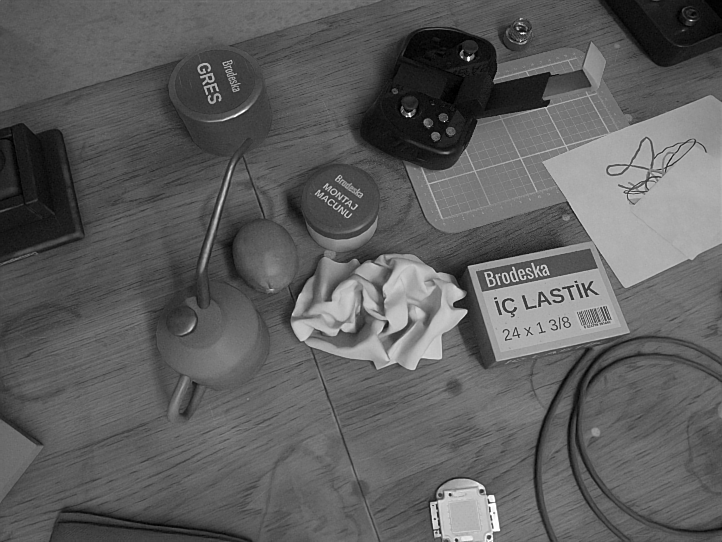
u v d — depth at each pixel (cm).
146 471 42.4
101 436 43.3
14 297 47.6
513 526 41.0
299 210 50.6
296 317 44.1
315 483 42.1
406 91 49.6
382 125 48.8
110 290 47.8
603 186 51.1
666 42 53.9
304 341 46.1
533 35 58.2
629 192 51.0
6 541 40.6
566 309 43.0
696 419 43.8
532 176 51.6
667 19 58.6
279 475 42.3
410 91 49.7
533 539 40.6
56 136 51.8
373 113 49.4
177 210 50.6
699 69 56.6
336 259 48.8
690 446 43.0
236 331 39.0
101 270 48.5
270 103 55.0
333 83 55.9
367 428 43.5
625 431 43.4
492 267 44.3
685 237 49.4
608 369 44.7
